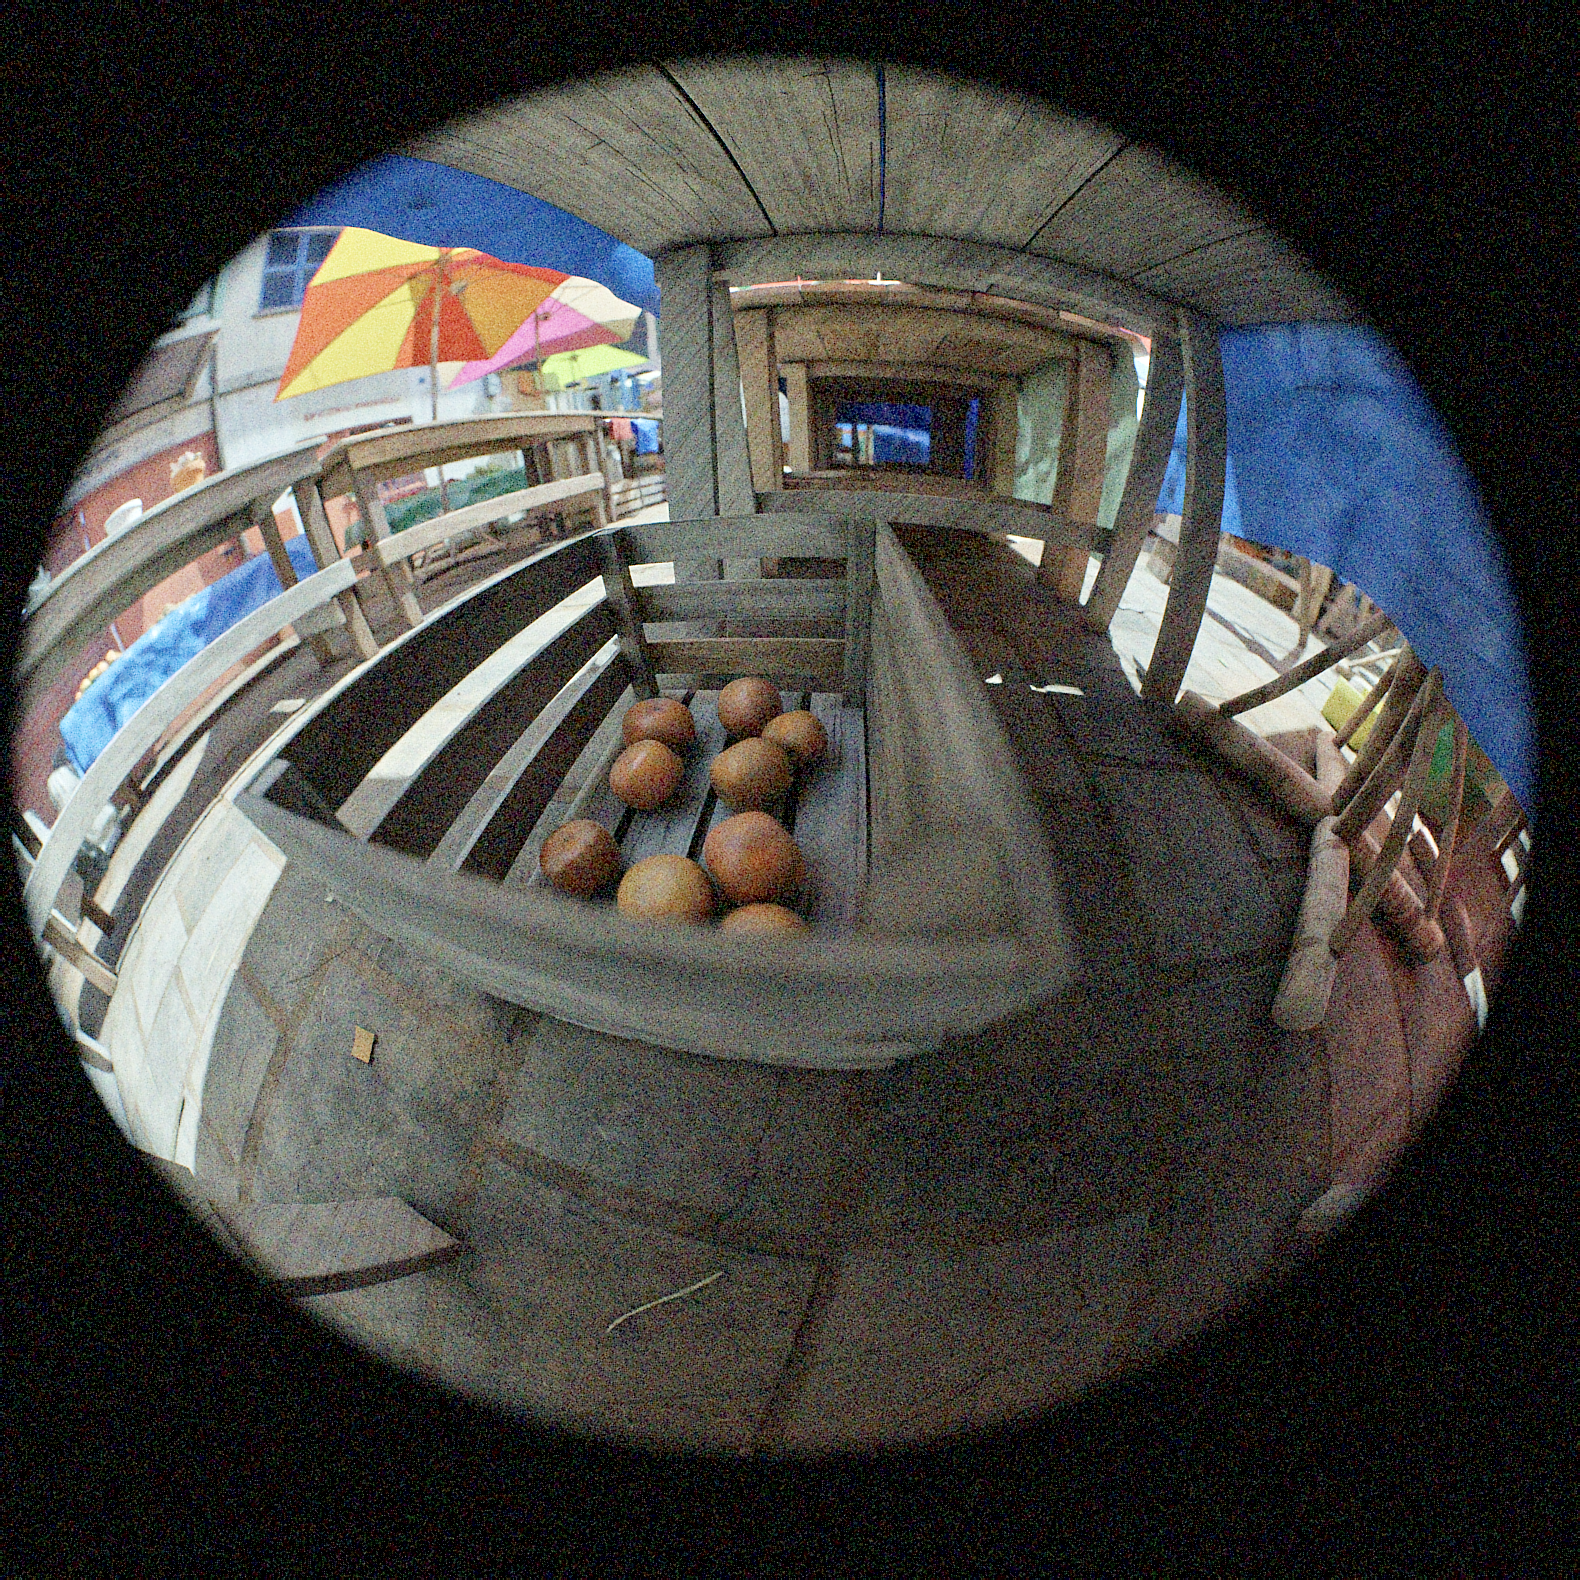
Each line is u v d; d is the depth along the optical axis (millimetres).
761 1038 120
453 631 247
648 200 127
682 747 449
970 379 963
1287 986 151
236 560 1234
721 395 517
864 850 366
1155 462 415
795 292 455
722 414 547
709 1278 106
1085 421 552
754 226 213
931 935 65
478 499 2468
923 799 193
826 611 470
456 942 102
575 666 416
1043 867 71
